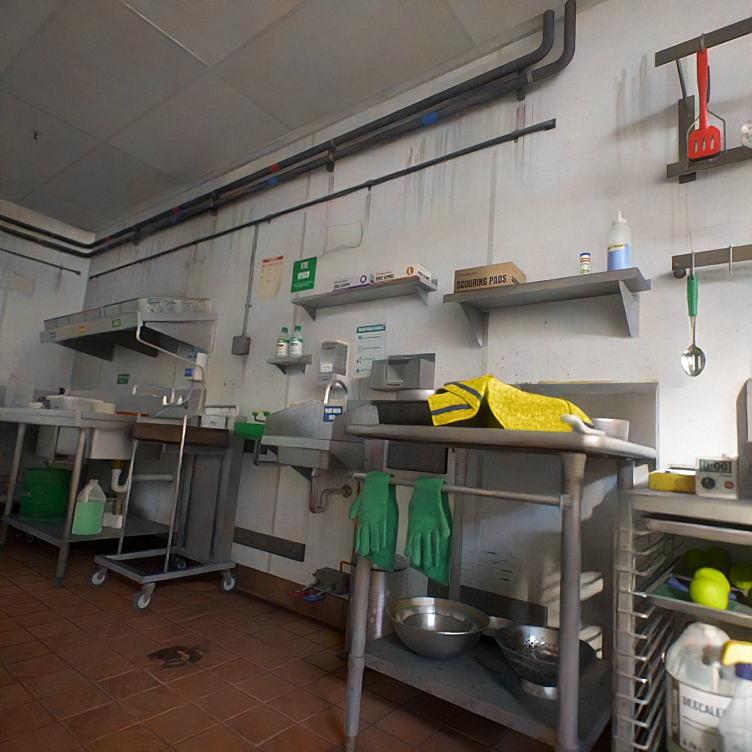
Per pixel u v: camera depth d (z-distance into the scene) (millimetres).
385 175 2630
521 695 1250
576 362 1869
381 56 2412
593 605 1702
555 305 1954
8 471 4304
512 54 2265
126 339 3625
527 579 1850
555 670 1203
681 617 1394
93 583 2603
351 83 2608
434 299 2310
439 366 2234
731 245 1546
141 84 2740
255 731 1451
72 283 4748
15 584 2579
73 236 4765
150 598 2362
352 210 2740
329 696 1687
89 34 2418
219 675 1772
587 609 1712
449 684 1279
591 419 1535
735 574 1245
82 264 4823
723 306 1612
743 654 932
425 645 1376
